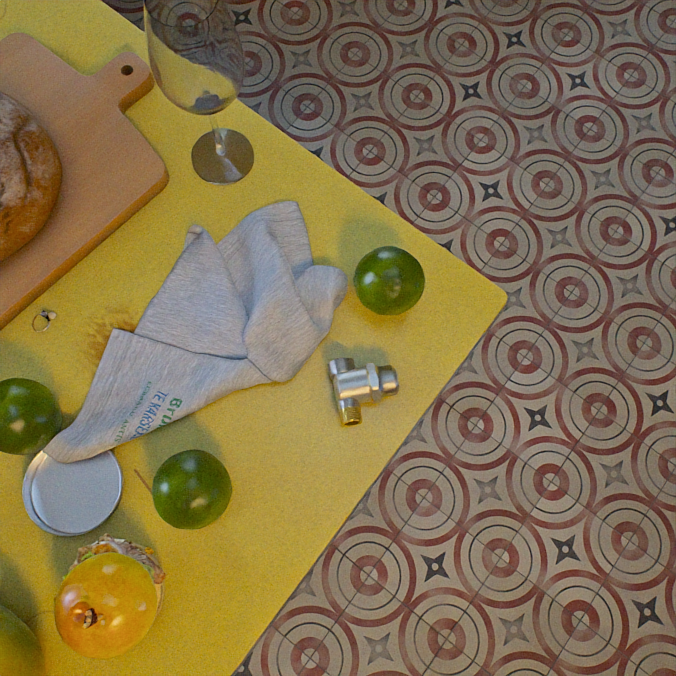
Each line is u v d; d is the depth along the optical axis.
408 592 1.299
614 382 1.424
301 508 0.603
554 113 1.596
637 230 1.520
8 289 0.627
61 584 0.523
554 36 1.653
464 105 1.594
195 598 0.580
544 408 1.404
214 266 0.640
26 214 0.603
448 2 1.672
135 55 0.698
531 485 1.361
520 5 1.677
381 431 0.623
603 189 1.546
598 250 1.505
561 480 1.366
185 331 0.633
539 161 1.560
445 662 1.268
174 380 0.621
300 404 0.628
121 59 0.697
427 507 1.343
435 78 1.612
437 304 0.659
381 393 0.601
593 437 1.391
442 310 0.657
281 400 0.628
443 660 1.269
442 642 1.278
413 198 1.526
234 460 0.612
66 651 0.566
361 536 1.324
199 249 0.648
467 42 1.642
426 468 1.364
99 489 0.602
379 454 0.618
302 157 0.697
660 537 1.342
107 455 0.610
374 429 0.624
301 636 1.272
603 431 1.395
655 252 1.507
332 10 1.655
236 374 0.610
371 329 0.650
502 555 1.324
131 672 0.563
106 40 0.728
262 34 1.630
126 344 0.633
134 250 0.664
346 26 1.644
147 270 0.659
